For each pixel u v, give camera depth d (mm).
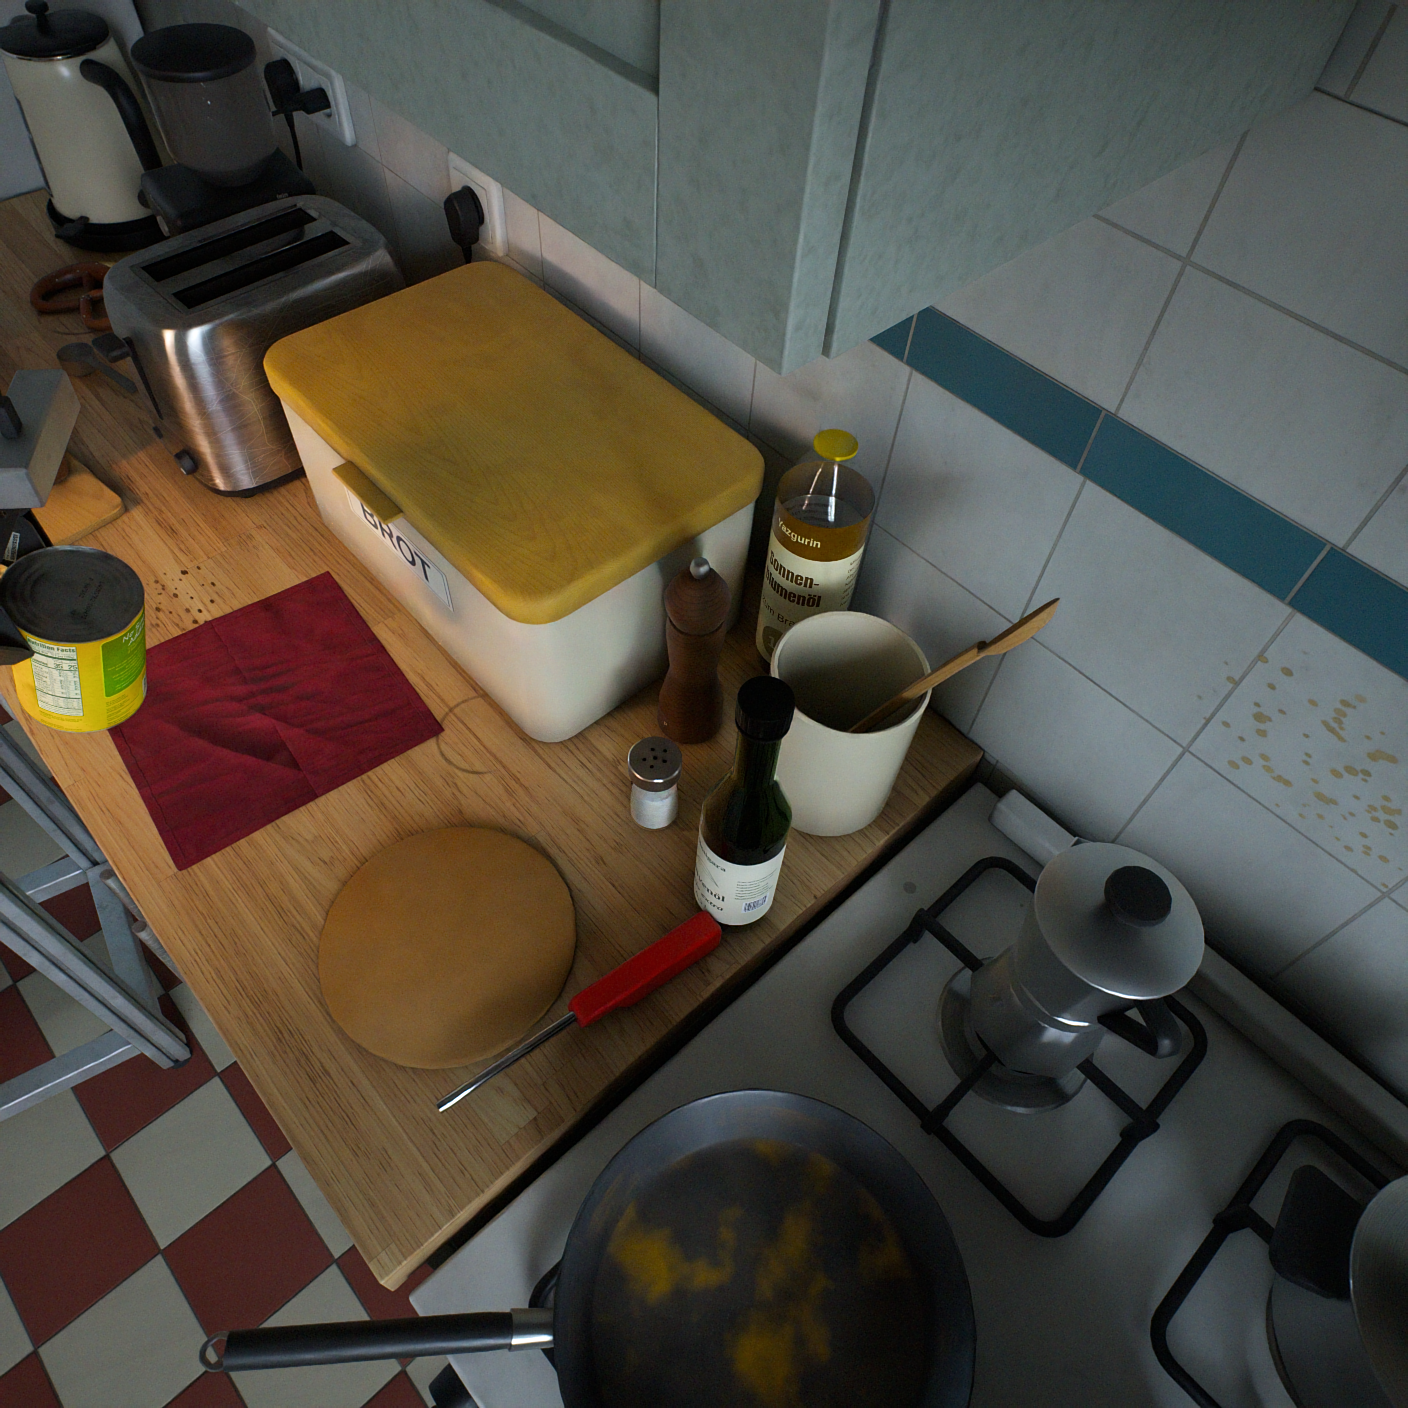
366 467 797
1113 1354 646
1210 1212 699
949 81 272
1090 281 586
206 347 898
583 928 775
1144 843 803
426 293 932
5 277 1233
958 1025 764
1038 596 747
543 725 847
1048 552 718
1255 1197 706
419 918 762
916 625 872
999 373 666
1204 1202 703
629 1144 620
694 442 827
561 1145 725
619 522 768
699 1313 606
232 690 887
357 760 852
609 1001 708
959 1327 580
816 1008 770
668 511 778
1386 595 553
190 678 893
